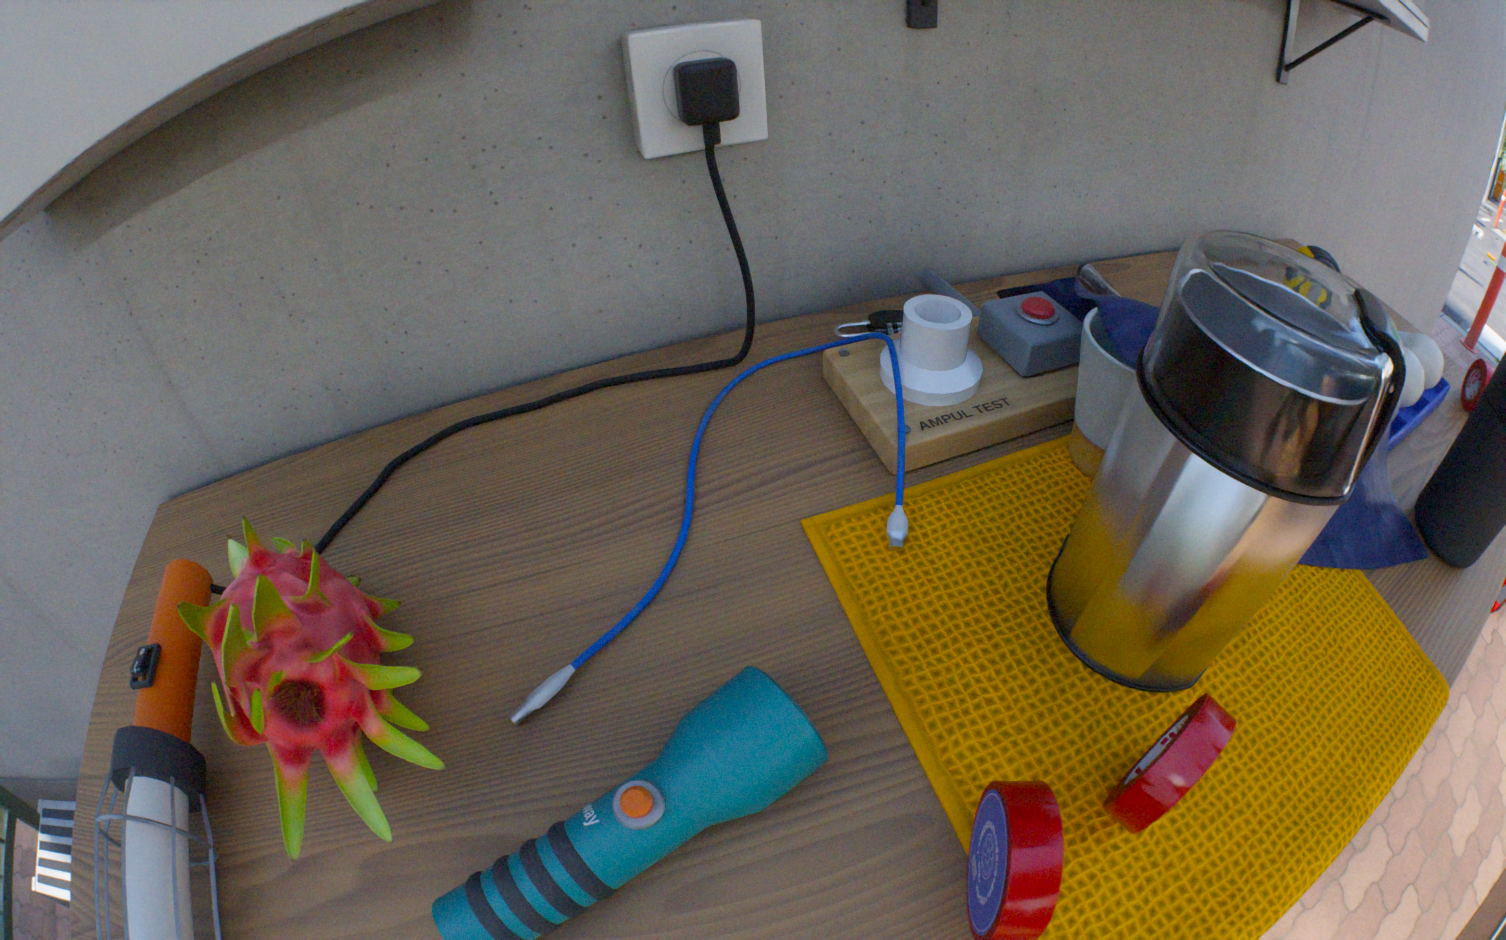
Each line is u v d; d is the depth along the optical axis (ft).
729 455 1.284
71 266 0.820
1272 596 0.897
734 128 1.207
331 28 0.624
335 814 0.724
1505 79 2.018
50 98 0.340
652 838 0.641
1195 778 0.541
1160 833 0.648
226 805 0.695
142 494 1.280
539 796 0.779
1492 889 1.296
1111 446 0.761
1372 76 1.700
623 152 1.285
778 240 1.564
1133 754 0.746
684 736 0.711
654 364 1.542
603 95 1.182
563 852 0.613
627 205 1.373
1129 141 1.659
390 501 1.238
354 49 0.908
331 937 0.570
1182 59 1.483
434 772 0.797
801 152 1.418
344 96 0.963
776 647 0.956
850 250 1.651
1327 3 1.381
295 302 1.200
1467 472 0.760
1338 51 1.564
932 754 0.796
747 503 1.184
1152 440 0.639
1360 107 1.822
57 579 1.252
